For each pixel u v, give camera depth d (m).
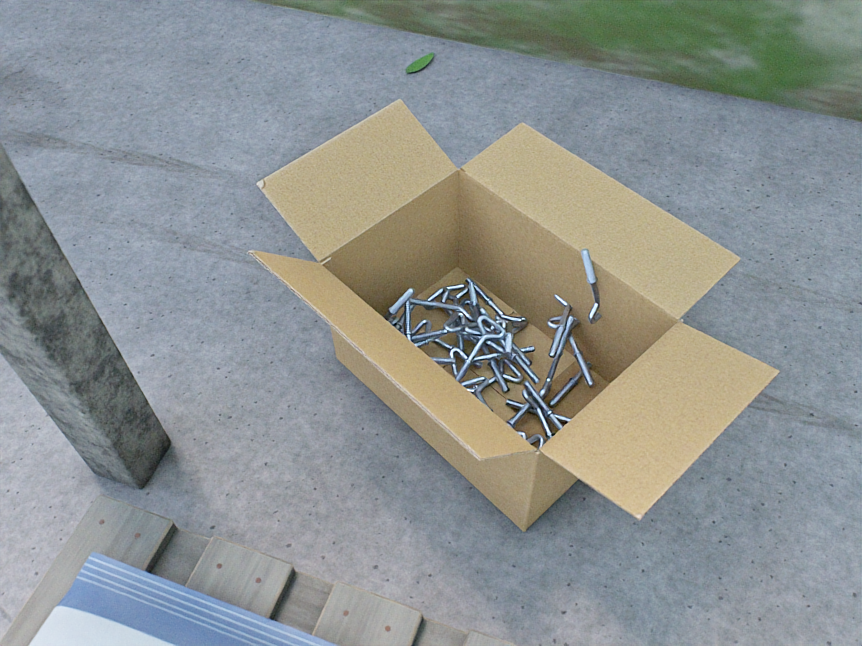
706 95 1.578
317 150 1.082
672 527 1.034
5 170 0.705
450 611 0.972
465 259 1.273
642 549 1.017
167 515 1.052
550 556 1.013
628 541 1.023
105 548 0.879
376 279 1.155
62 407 0.924
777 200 1.397
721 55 1.517
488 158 1.144
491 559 1.011
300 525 1.041
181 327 1.241
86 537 0.887
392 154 1.114
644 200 1.080
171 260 1.326
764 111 1.546
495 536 1.029
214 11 1.778
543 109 1.557
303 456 1.102
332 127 1.530
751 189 1.415
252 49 1.688
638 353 1.070
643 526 1.036
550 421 1.125
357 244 1.072
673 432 0.851
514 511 1.012
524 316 1.237
